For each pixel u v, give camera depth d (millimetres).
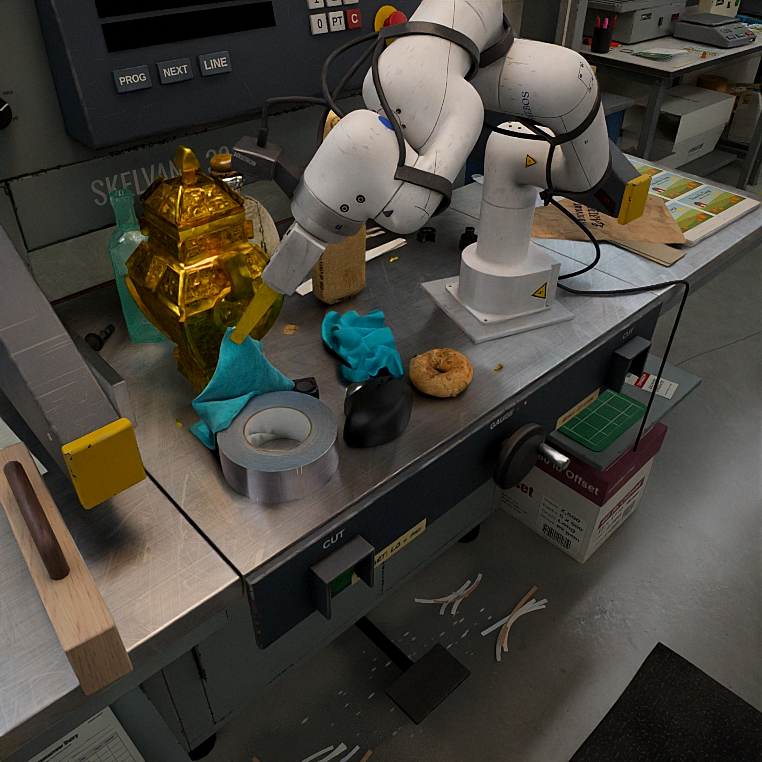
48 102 858
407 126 665
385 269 1210
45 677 601
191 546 721
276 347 1015
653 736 1449
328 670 1571
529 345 1029
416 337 1041
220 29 897
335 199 639
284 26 959
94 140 832
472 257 1069
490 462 958
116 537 729
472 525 1783
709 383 2461
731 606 1717
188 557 710
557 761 1413
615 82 3827
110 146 850
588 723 1478
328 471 790
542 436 946
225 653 1220
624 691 1531
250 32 928
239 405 808
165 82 865
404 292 1147
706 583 1773
